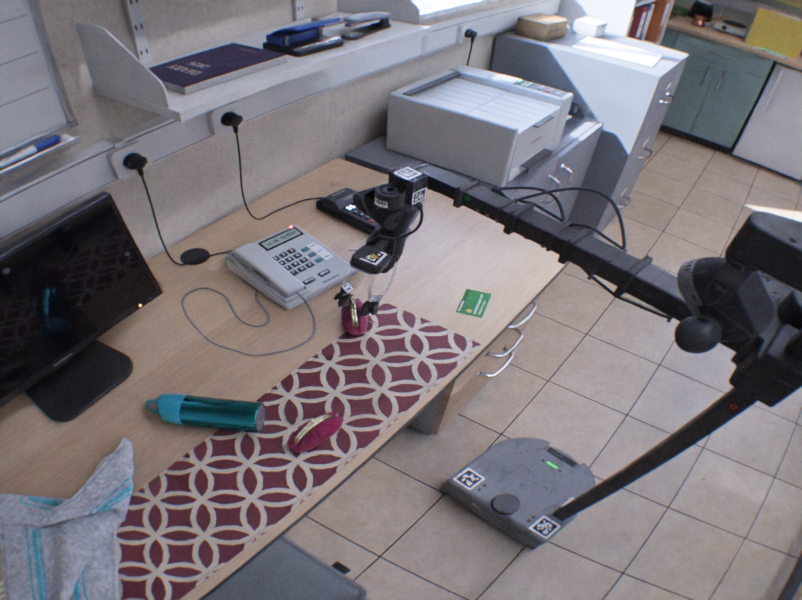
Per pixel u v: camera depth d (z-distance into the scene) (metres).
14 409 0.931
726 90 2.875
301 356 1.082
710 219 2.665
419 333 1.137
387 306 1.192
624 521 1.463
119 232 0.901
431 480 1.584
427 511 1.501
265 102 1.236
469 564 1.364
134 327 1.115
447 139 1.517
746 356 0.655
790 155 2.922
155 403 0.976
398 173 0.890
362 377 1.047
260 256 1.183
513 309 1.198
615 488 1.047
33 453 0.862
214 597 0.906
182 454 0.897
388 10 1.166
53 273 0.820
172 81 0.843
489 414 1.777
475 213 1.454
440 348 1.109
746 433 1.698
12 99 0.779
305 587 0.938
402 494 1.544
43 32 0.739
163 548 0.751
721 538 1.389
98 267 0.895
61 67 0.825
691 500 1.507
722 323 0.533
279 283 1.149
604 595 1.269
